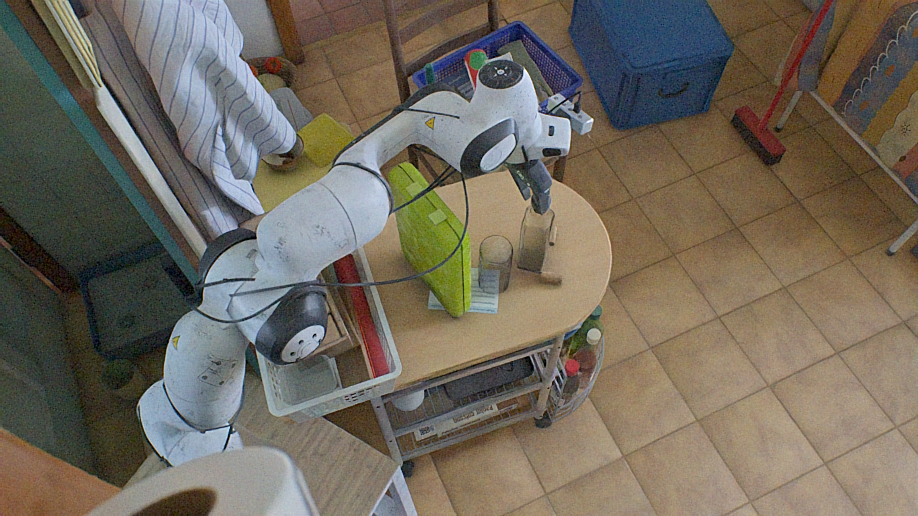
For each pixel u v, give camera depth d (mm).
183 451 1113
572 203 1675
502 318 1530
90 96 924
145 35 1023
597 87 2860
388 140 1098
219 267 992
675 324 2346
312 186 979
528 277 1578
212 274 996
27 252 2233
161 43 1035
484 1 2125
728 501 2063
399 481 1557
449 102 1113
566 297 1551
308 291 955
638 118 2738
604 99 2827
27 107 1841
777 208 2564
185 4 1033
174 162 1272
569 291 1558
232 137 1207
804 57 2337
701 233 2520
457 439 2066
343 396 1361
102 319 2370
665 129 2760
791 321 2341
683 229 2530
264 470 258
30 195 2070
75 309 2433
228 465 272
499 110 1073
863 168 2642
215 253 999
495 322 1525
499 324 1523
